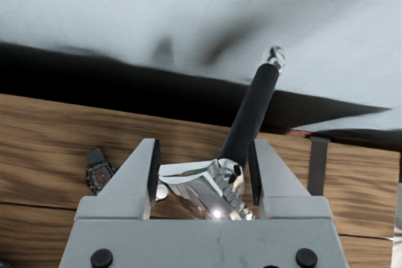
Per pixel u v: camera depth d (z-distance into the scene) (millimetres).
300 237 105
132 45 506
